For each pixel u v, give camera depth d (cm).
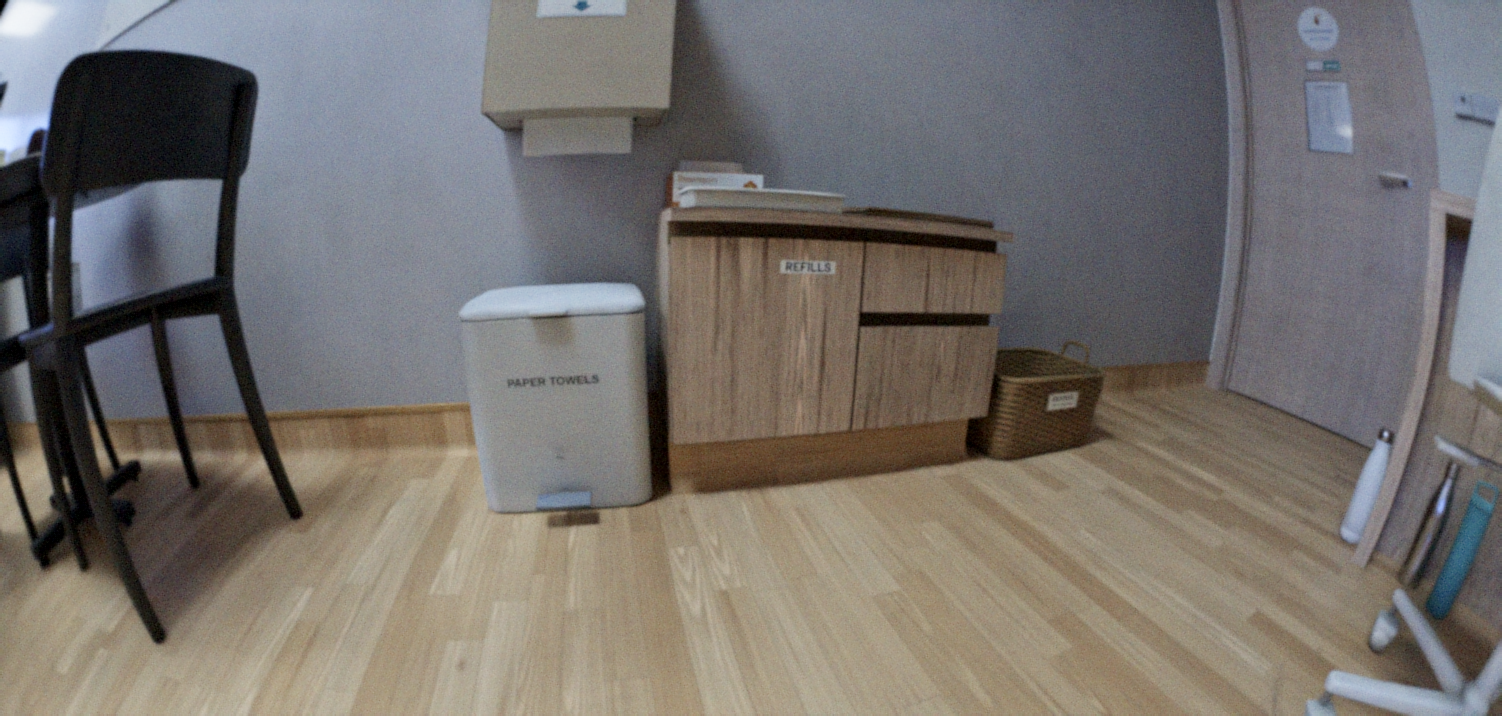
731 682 50.2
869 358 90.0
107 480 45.5
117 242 52.0
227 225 47.5
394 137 78.0
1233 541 68.6
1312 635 41.0
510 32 65.7
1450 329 35.7
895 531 80.8
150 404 66.9
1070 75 116.2
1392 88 63.7
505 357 72.3
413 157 80.7
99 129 16.4
